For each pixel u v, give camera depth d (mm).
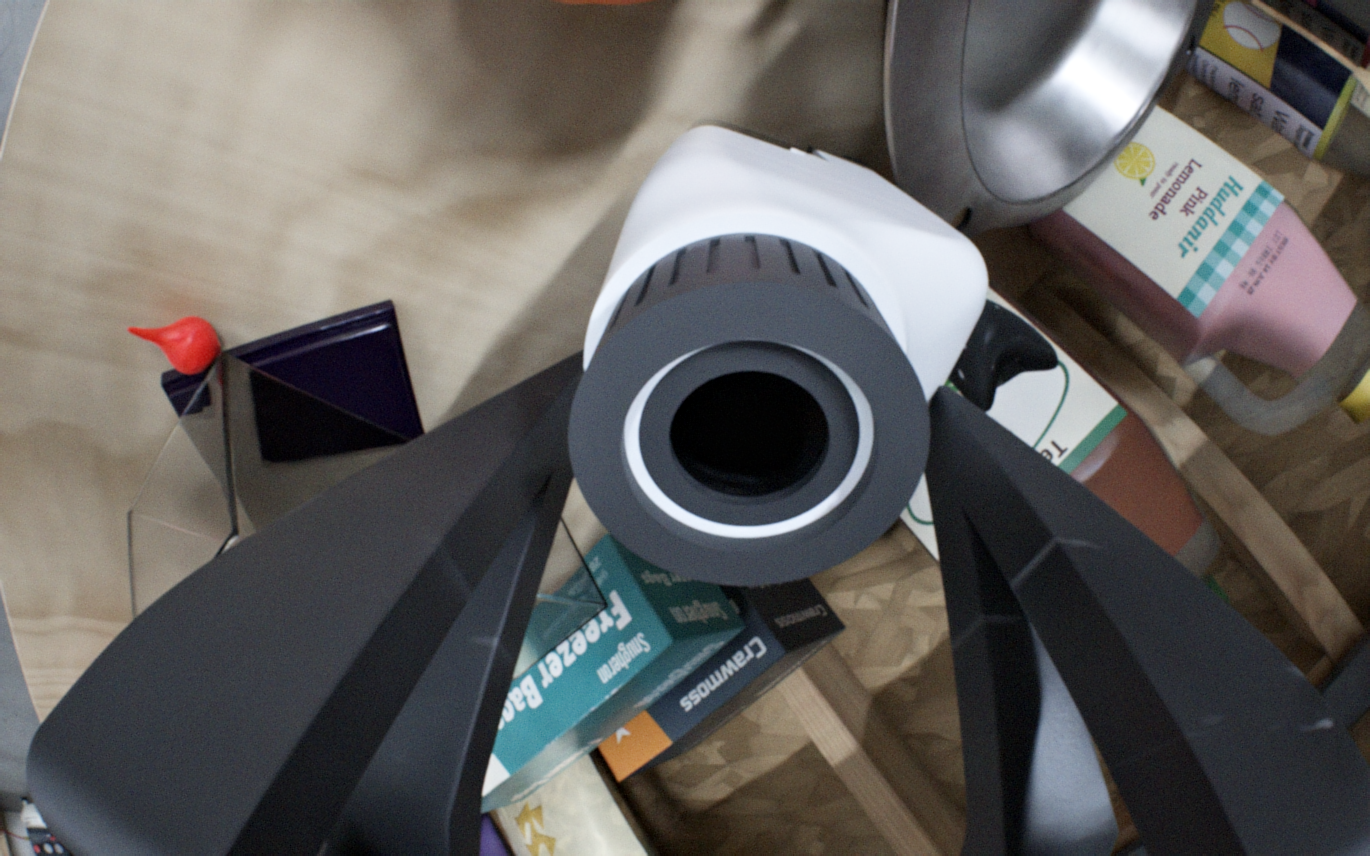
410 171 143
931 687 560
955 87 157
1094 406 277
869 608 615
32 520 118
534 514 70
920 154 172
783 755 636
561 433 73
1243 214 238
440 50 124
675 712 427
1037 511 56
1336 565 348
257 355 144
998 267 392
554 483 74
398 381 177
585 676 330
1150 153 272
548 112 154
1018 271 419
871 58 200
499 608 63
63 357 104
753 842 633
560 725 333
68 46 63
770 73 184
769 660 388
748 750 662
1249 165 437
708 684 414
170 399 129
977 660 65
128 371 122
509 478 59
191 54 87
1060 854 51
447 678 59
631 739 448
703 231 52
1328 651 288
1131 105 242
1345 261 369
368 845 52
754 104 190
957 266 69
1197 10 200
